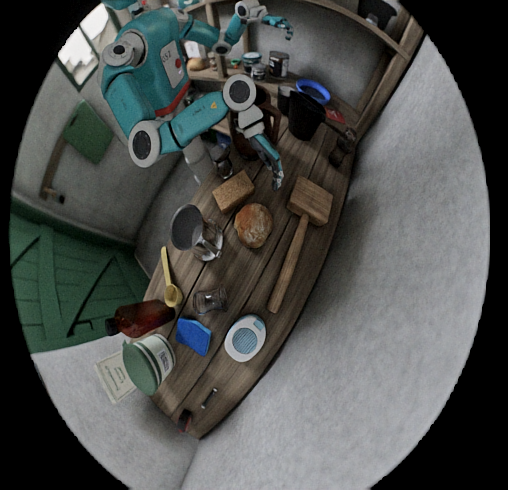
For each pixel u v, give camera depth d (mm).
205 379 295
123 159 785
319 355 176
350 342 132
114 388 136
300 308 326
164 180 1393
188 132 197
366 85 317
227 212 385
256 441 119
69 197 379
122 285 744
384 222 164
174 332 327
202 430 241
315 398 117
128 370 187
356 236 250
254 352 279
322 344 188
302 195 323
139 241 1273
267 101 249
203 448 174
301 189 325
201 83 924
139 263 1196
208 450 156
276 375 250
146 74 178
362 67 262
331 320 204
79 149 327
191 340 297
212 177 410
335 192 381
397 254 113
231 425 213
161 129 181
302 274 343
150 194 1282
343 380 100
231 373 299
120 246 1019
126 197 984
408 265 87
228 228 377
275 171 294
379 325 99
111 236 908
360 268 193
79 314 255
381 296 118
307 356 204
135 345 211
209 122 194
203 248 287
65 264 288
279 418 137
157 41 121
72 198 411
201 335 300
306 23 243
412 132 97
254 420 176
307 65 445
